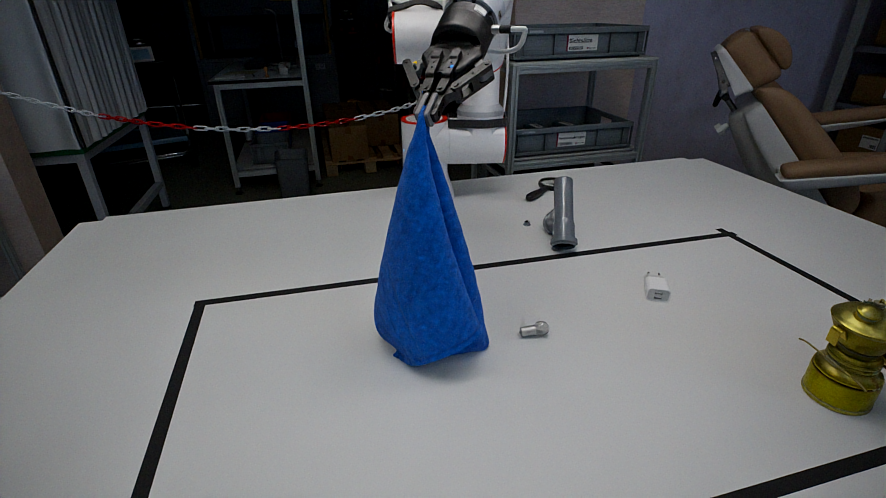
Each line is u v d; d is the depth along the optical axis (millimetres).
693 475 511
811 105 2978
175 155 4404
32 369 679
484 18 605
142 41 4184
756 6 2577
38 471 526
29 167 2158
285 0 6147
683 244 1000
